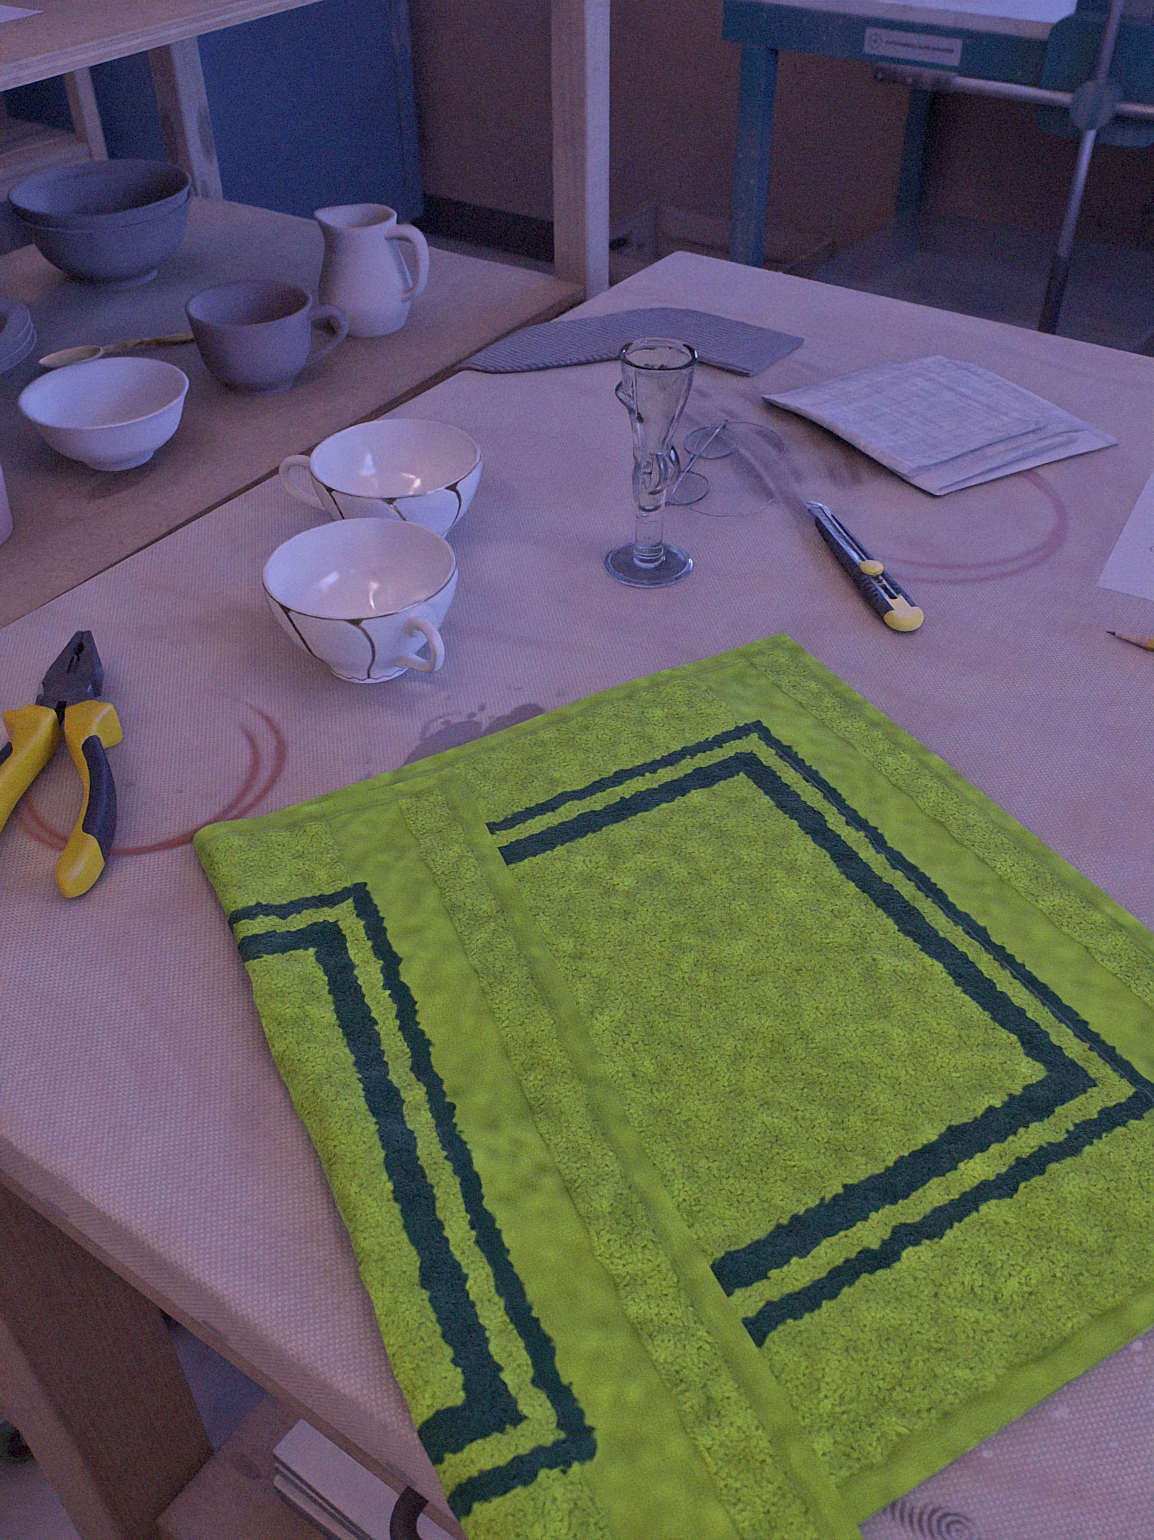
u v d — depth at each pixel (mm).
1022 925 571
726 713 679
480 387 984
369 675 704
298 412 1094
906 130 2779
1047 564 793
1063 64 1881
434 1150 484
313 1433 993
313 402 1107
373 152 3333
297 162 3151
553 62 1187
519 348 1022
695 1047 525
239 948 559
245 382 1092
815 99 2942
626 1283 447
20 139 2826
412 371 1150
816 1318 441
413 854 600
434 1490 427
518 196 3516
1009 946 562
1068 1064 516
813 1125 497
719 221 3103
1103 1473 407
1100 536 816
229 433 1067
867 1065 517
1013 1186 477
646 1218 464
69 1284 829
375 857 601
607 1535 389
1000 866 597
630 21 3090
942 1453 408
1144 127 1865
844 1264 455
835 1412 418
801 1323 440
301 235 1406
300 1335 443
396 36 3256
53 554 932
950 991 544
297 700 703
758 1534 388
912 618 735
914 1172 482
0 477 925
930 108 2740
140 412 1058
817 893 586
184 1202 481
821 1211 470
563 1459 405
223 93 2917
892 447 880
